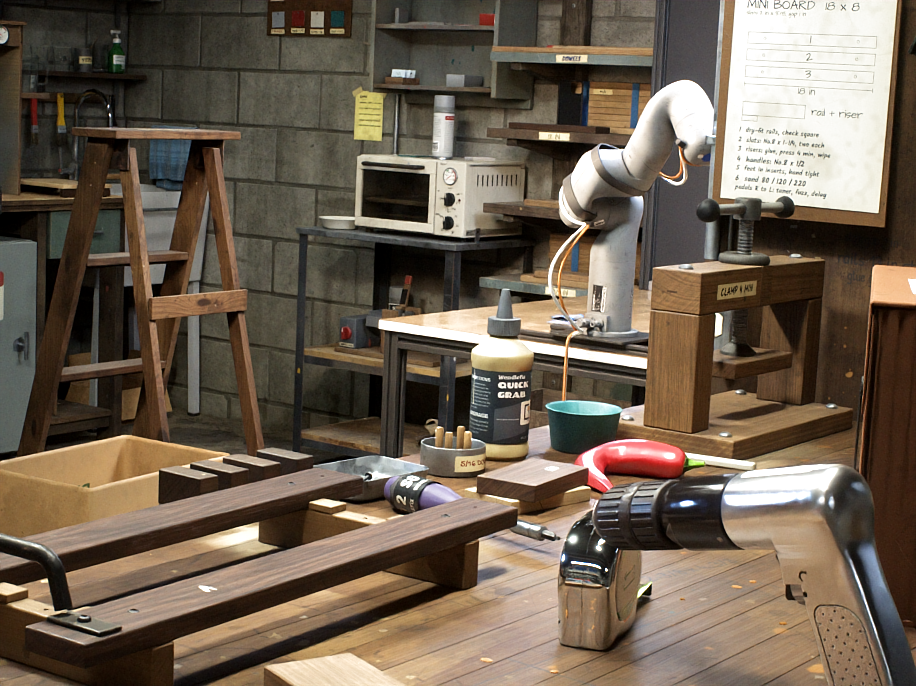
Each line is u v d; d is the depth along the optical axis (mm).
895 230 2025
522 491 1522
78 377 4079
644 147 3387
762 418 1926
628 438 1860
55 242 5648
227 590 1076
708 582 1334
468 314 4050
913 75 1995
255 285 6401
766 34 2061
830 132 2022
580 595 1149
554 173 5506
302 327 5691
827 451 1878
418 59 5819
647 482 1121
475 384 1751
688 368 1808
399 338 3873
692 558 1403
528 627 1199
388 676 1026
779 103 2058
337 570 1148
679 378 1815
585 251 5370
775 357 1939
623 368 3517
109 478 3542
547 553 1399
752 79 2077
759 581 1343
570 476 1572
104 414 5949
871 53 1983
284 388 6357
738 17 2081
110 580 1263
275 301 6347
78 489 3098
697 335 1798
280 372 6362
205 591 1071
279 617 1194
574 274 5159
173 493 1432
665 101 3359
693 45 4650
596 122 5305
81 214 3931
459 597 1263
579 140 5063
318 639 1150
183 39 6521
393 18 5745
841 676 994
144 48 6653
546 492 1534
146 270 3873
